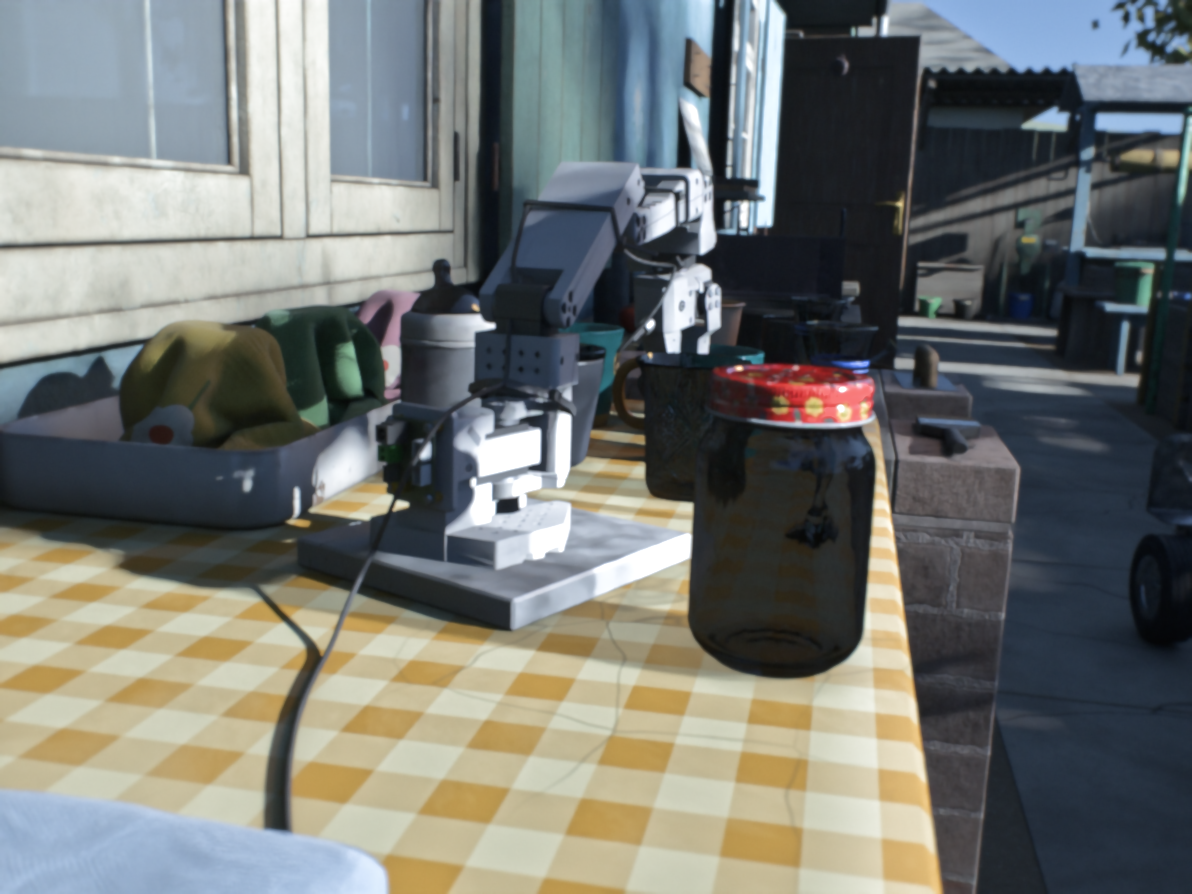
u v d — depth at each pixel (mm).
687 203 812
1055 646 2662
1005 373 7464
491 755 426
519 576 580
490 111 1817
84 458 710
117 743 426
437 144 1531
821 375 514
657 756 429
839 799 402
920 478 1221
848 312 2864
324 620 557
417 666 506
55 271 804
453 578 574
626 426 1084
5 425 747
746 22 4543
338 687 481
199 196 975
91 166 835
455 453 581
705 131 4411
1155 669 2543
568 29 1843
